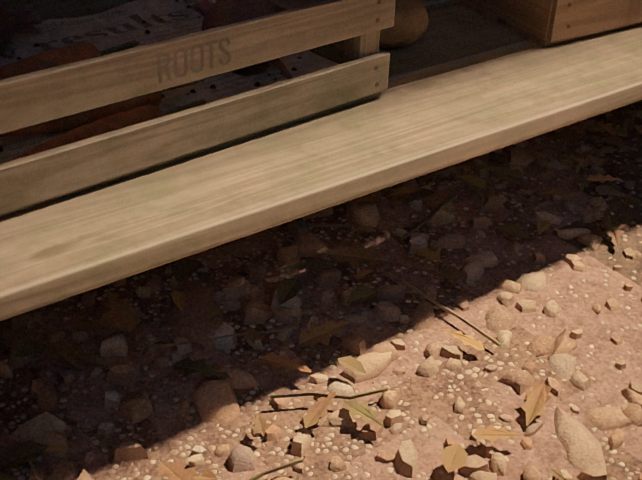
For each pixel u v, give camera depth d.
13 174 0.716
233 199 0.770
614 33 1.096
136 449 0.836
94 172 0.759
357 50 0.897
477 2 1.121
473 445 0.868
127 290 1.030
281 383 0.925
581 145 1.320
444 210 1.180
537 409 0.890
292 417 0.889
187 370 0.907
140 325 0.984
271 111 0.847
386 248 1.117
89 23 1.021
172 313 0.992
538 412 0.885
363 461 0.849
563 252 1.120
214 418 0.879
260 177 0.800
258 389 0.917
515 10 1.075
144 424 0.873
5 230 0.719
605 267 1.098
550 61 1.023
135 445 0.836
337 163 0.825
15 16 0.948
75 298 1.014
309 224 1.122
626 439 0.880
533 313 1.024
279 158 0.827
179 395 0.905
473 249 1.120
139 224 0.734
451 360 0.950
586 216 1.175
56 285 0.679
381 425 0.862
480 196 1.191
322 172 0.811
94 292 1.024
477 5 1.123
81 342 0.959
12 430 0.860
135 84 0.749
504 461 0.840
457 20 1.105
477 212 1.187
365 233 1.141
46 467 0.826
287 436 0.870
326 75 0.870
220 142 0.826
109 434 0.861
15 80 0.687
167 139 0.790
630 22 1.098
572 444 0.864
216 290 1.036
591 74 1.001
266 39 0.811
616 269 1.093
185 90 0.907
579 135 1.320
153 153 0.787
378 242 1.127
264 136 0.858
